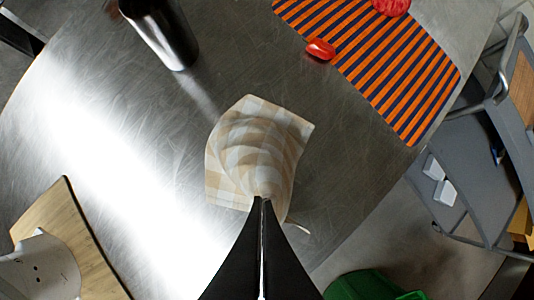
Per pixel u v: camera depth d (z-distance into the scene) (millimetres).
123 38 410
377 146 400
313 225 385
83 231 362
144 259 371
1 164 374
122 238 373
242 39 413
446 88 415
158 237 376
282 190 185
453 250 1261
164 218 380
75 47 407
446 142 806
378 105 406
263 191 164
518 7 429
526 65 472
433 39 426
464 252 1260
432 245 1264
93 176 382
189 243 377
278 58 411
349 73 410
